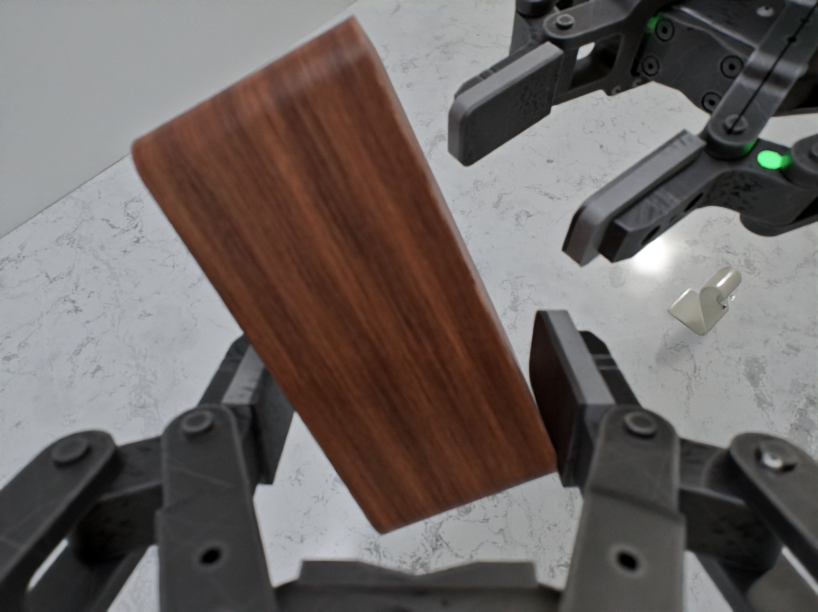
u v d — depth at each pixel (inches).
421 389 4.03
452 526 14.50
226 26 23.09
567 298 18.70
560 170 22.26
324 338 3.88
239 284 3.73
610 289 18.94
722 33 5.81
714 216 20.95
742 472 3.12
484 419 4.13
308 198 3.49
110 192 21.11
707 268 19.53
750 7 5.92
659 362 17.37
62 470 3.19
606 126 23.85
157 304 18.27
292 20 26.08
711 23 5.86
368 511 4.50
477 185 21.70
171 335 17.62
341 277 3.70
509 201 21.23
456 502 4.47
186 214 3.54
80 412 16.11
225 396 3.83
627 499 2.71
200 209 3.53
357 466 4.32
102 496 3.26
